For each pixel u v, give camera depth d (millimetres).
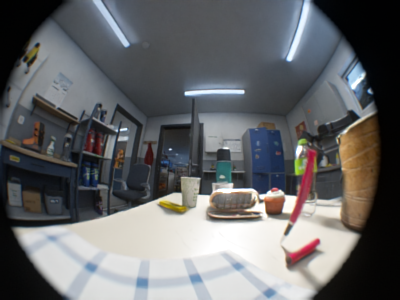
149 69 1463
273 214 215
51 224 395
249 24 605
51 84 501
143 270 62
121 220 176
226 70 1413
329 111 630
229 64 1290
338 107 439
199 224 214
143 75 1579
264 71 1231
